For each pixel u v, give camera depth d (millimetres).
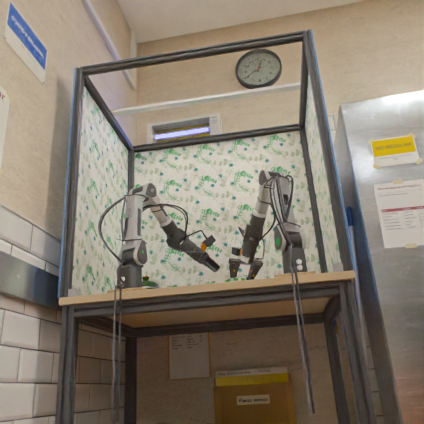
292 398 2115
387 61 2719
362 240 1970
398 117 2050
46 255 1587
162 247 2237
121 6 2847
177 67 3009
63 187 1792
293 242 1482
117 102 2571
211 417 2184
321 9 2956
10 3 1563
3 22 1510
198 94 2896
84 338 1796
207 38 3051
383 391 1912
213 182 2323
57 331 1598
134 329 2057
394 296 1775
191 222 2261
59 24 1938
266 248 2148
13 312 1364
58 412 1364
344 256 1386
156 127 2773
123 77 2739
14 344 1347
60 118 1839
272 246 2147
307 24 2933
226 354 2277
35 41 1706
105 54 2470
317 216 2134
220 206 2267
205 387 2239
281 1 2883
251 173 2307
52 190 1701
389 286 1792
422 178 1926
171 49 3076
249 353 2258
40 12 1779
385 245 1851
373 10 2874
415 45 2722
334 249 1737
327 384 2140
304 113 2205
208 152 2393
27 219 1493
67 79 1950
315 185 2142
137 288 1470
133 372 1986
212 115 2697
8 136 1458
